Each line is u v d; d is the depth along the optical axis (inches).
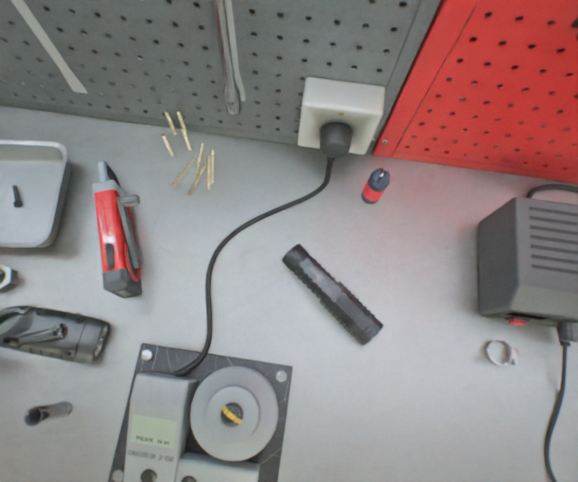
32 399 18.03
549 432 17.61
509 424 17.85
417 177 21.39
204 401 15.55
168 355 18.24
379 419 17.87
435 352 18.73
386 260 20.02
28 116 22.33
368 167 21.54
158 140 21.93
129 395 17.73
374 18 13.50
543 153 19.20
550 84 15.07
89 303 19.30
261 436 15.27
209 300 18.73
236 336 18.89
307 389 18.22
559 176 20.86
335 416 17.89
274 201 20.92
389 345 18.81
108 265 17.18
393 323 19.11
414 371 18.48
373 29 13.93
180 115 20.42
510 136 18.37
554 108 16.24
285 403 17.67
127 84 18.94
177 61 16.94
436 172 21.48
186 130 21.78
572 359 18.68
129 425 15.67
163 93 19.19
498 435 17.71
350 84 16.42
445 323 19.13
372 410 17.98
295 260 18.71
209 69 17.12
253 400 15.05
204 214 20.68
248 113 19.71
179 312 19.20
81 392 18.12
